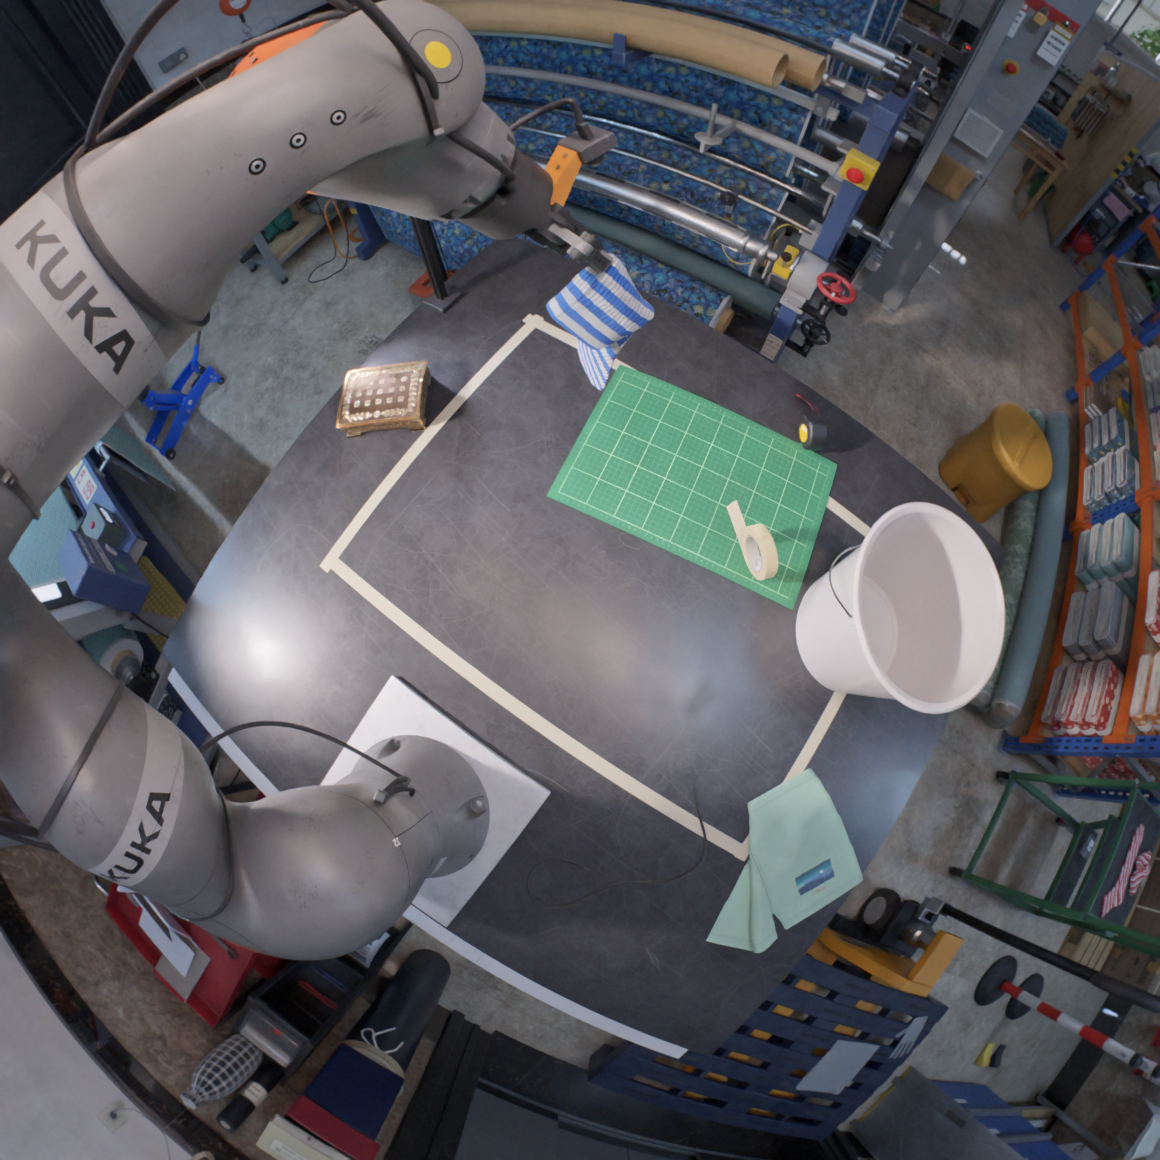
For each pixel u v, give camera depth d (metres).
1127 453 1.247
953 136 0.952
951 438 1.772
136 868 0.179
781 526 0.846
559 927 0.699
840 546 0.843
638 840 0.735
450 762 0.711
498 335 0.932
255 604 0.810
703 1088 1.059
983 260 2.115
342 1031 0.893
